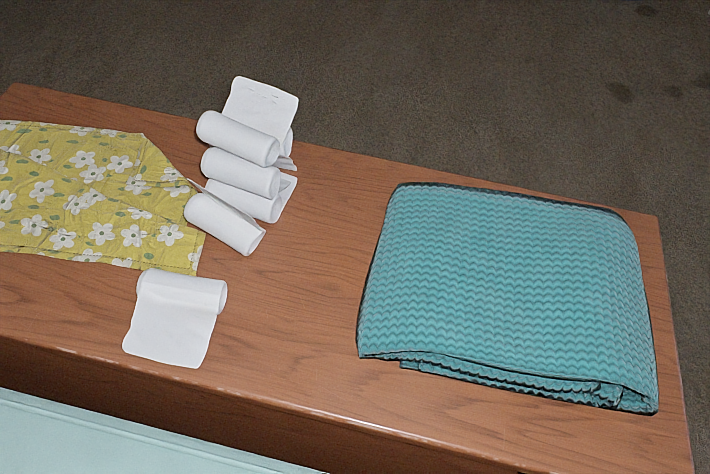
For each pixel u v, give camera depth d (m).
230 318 0.729
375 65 1.904
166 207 0.833
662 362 0.730
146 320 0.694
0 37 1.865
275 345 0.710
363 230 0.832
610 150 1.718
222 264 0.779
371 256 0.804
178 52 1.878
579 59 2.003
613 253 0.742
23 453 0.468
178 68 1.826
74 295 0.735
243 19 2.021
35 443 0.476
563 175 1.638
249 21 2.015
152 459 0.476
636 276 0.747
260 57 1.890
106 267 0.764
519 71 1.936
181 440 0.509
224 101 1.741
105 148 0.898
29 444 0.474
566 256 0.732
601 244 0.743
